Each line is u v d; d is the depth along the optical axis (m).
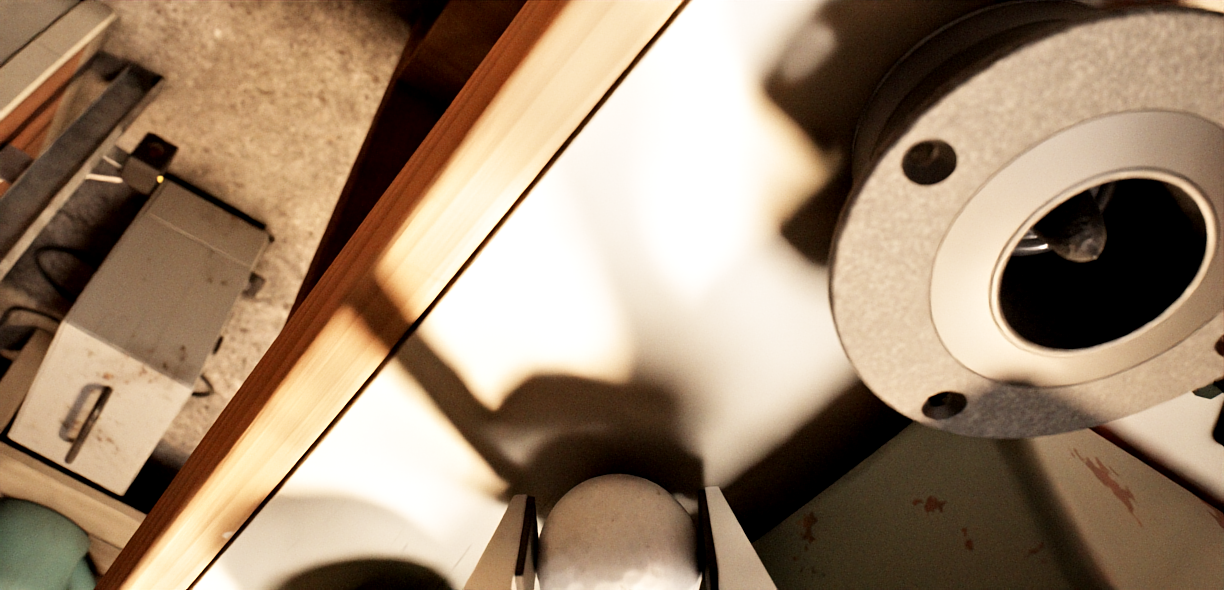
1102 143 0.133
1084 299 0.160
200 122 1.191
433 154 0.209
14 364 1.302
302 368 0.219
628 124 0.185
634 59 0.182
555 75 0.179
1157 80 0.129
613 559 0.197
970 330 0.150
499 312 0.209
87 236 1.289
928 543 0.174
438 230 0.198
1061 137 0.134
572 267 0.202
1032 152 0.135
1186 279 0.145
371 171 0.775
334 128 1.187
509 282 0.205
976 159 0.136
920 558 0.174
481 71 0.215
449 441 0.230
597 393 0.220
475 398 0.222
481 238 0.200
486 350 0.215
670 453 0.229
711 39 0.175
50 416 1.020
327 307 0.218
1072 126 0.133
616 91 0.181
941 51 0.164
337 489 0.241
